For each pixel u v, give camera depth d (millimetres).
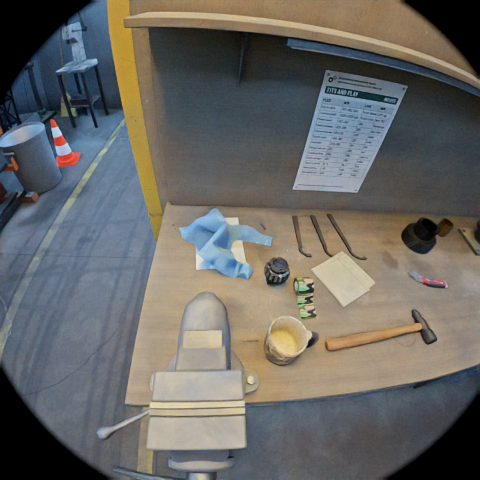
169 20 412
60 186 2333
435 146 848
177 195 954
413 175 949
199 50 598
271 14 562
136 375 565
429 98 712
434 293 816
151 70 625
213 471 356
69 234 1938
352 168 907
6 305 1454
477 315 764
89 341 1404
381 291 804
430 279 831
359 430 1221
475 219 1159
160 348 617
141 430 1134
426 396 1352
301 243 908
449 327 728
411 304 778
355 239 960
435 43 597
